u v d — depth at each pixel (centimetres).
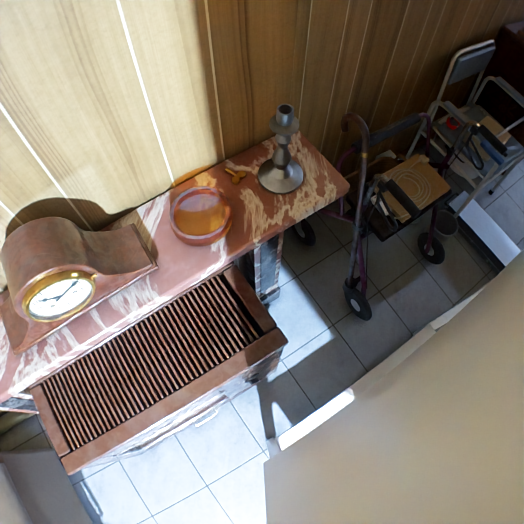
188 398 93.2
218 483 147.7
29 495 103.7
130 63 49.2
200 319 107.0
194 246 74.2
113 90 51.4
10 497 93.0
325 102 130.2
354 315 179.7
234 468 150.7
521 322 33.0
